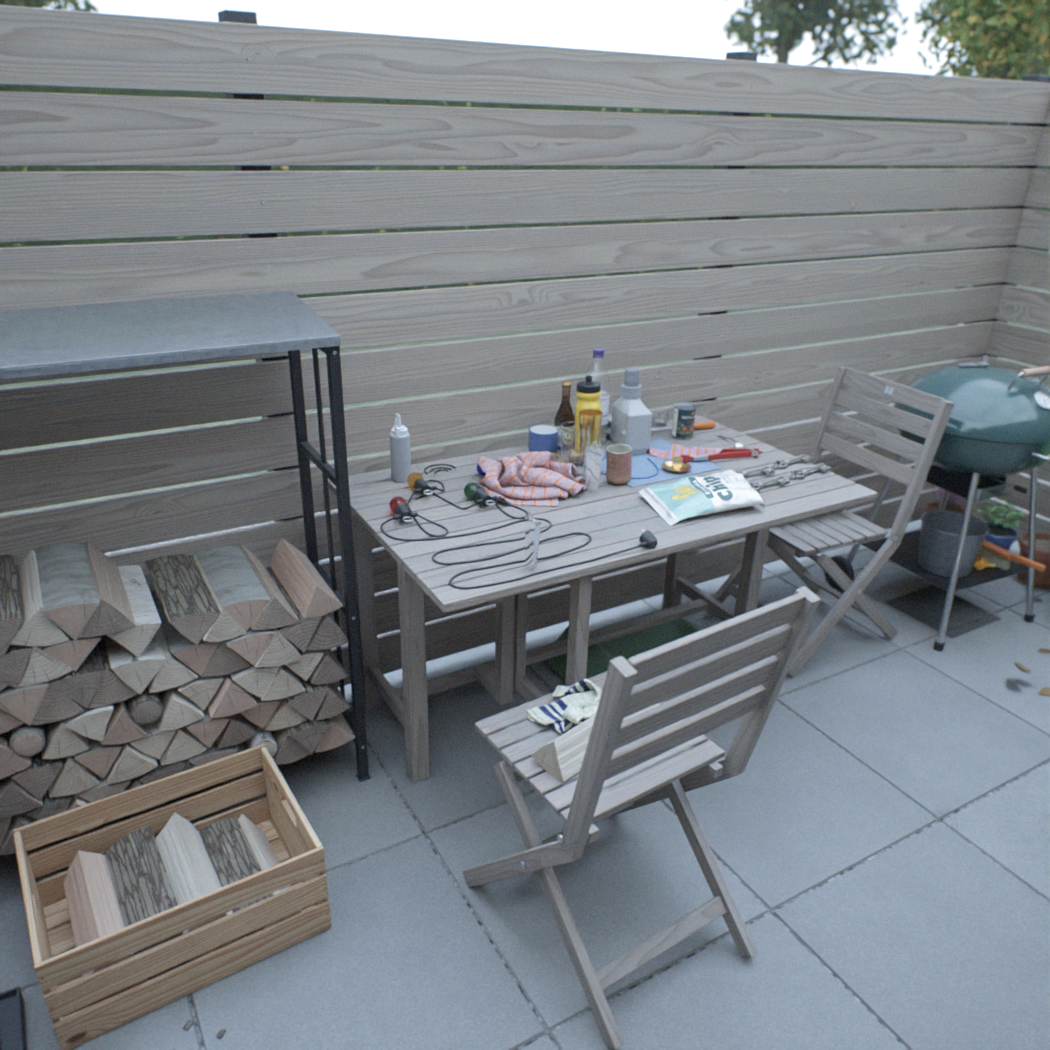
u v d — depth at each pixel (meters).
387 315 2.291
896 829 2.244
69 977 1.599
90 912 1.765
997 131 3.206
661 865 2.115
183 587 2.020
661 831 2.216
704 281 2.782
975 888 2.076
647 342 2.760
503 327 2.479
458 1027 1.726
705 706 1.562
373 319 2.276
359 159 2.105
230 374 2.145
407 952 1.877
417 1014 1.749
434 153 2.191
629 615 3.182
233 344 1.745
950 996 1.815
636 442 2.547
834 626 3.150
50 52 1.729
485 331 2.455
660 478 2.409
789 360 3.114
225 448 2.209
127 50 1.791
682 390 2.912
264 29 1.900
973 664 2.949
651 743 1.524
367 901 1.996
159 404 2.088
